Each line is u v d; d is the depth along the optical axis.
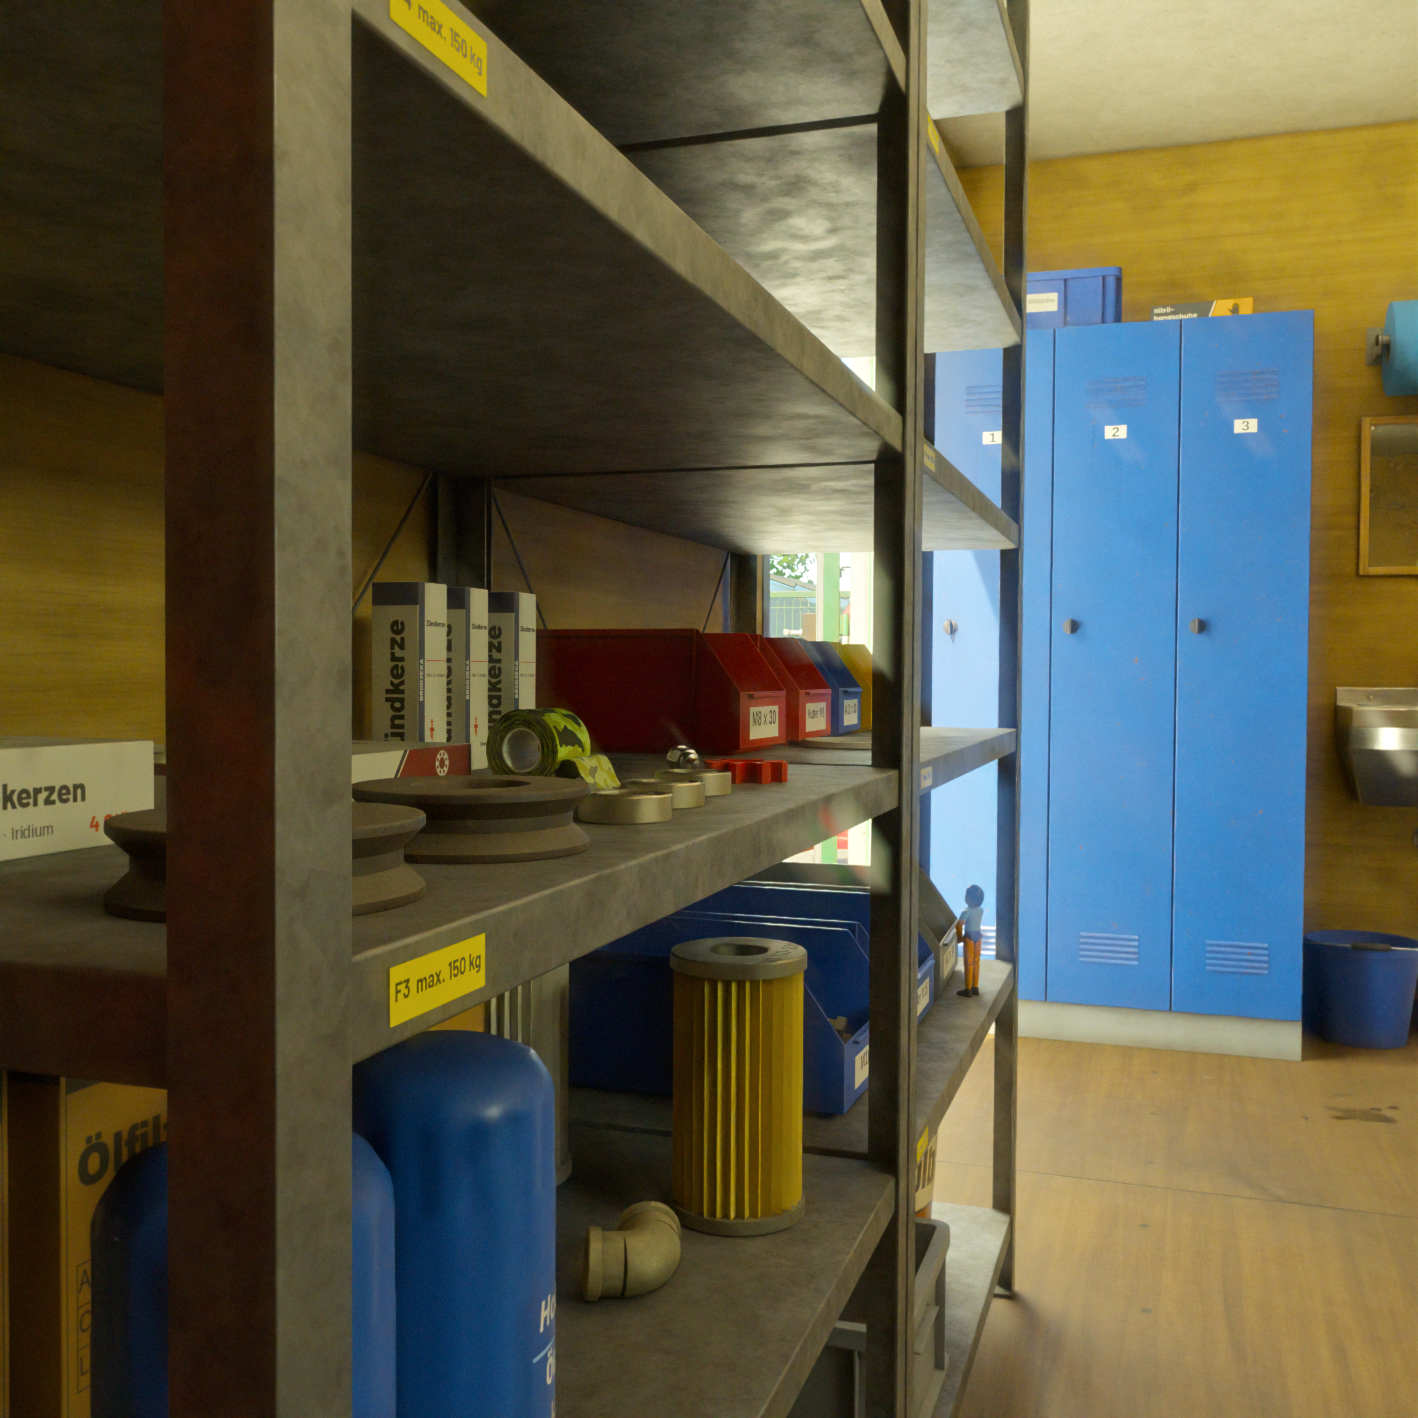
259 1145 0.360
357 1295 0.483
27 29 0.402
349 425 0.385
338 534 0.380
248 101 0.354
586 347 0.793
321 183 0.371
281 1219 0.360
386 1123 0.588
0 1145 0.608
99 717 0.921
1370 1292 2.091
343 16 0.379
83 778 0.628
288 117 0.357
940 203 1.430
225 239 0.357
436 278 0.655
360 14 0.394
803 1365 0.898
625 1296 0.945
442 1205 0.588
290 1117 0.364
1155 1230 2.319
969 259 1.624
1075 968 3.477
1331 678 3.743
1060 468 3.460
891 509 1.208
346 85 0.381
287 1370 0.364
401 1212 0.587
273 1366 0.360
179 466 0.363
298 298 0.362
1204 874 3.375
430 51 0.431
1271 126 3.699
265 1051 0.359
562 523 1.609
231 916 0.361
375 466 1.233
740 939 1.150
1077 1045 3.469
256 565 0.356
